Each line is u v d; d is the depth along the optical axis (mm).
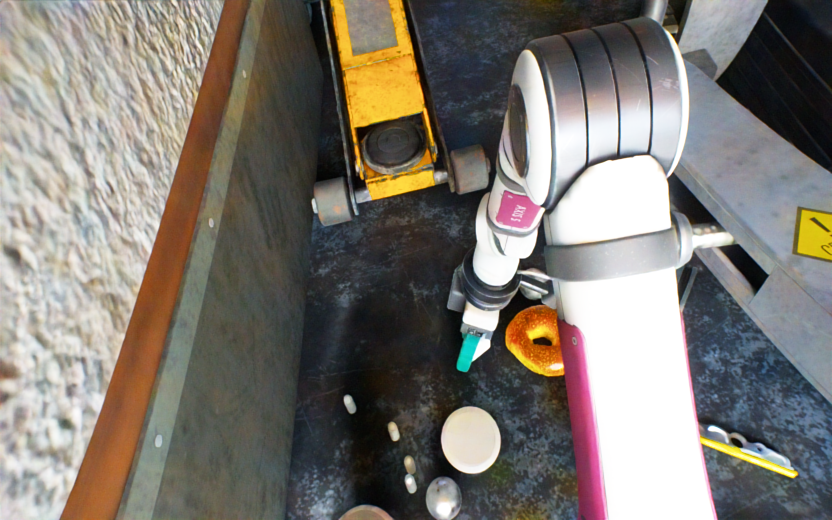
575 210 226
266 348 630
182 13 396
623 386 224
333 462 675
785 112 647
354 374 740
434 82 1095
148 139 330
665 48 215
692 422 230
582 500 261
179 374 429
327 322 794
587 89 213
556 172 223
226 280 538
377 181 858
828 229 450
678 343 227
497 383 707
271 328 654
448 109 1041
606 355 226
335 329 786
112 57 304
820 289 421
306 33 1024
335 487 658
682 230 484
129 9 328
